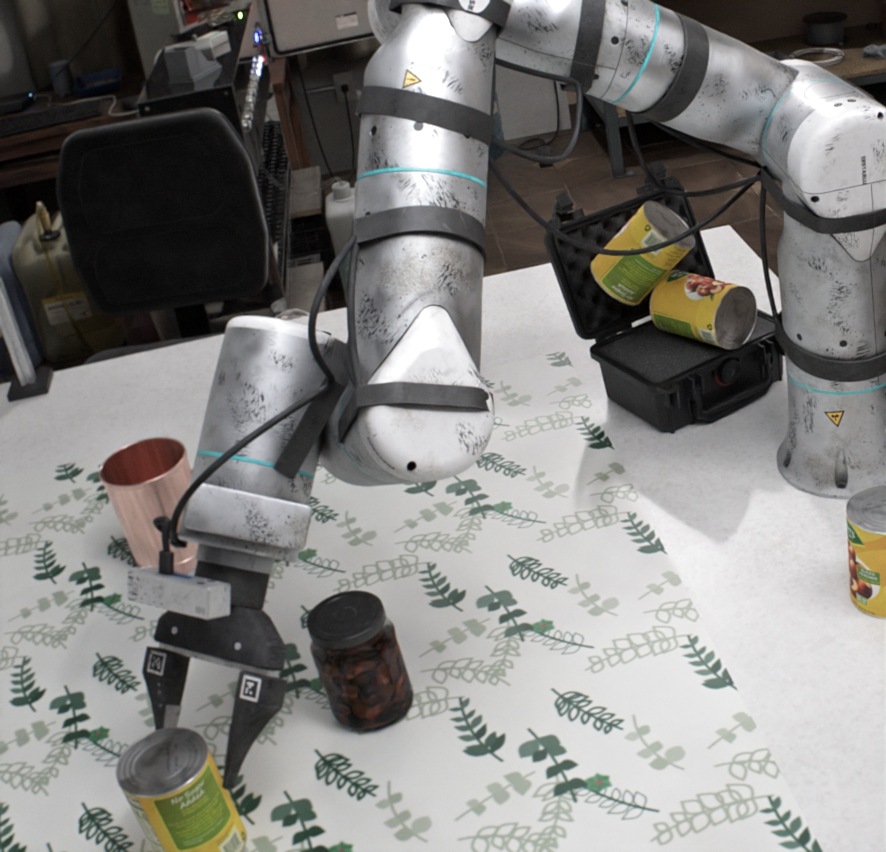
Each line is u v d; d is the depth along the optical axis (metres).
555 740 1.062
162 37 3.776
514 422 1.537
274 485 0.986
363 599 1.081
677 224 1.520
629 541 1.309
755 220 4.120
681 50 1.185
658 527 1.328
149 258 2.578
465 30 1.014
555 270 1.532
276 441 0.991
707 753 1.037
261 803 1.009
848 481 1.344
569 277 1.541
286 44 4.172
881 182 1.204
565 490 1.400
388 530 1.355
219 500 0.949
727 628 1.178
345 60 4.601
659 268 1.495
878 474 1.347
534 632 1.191
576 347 1.698
